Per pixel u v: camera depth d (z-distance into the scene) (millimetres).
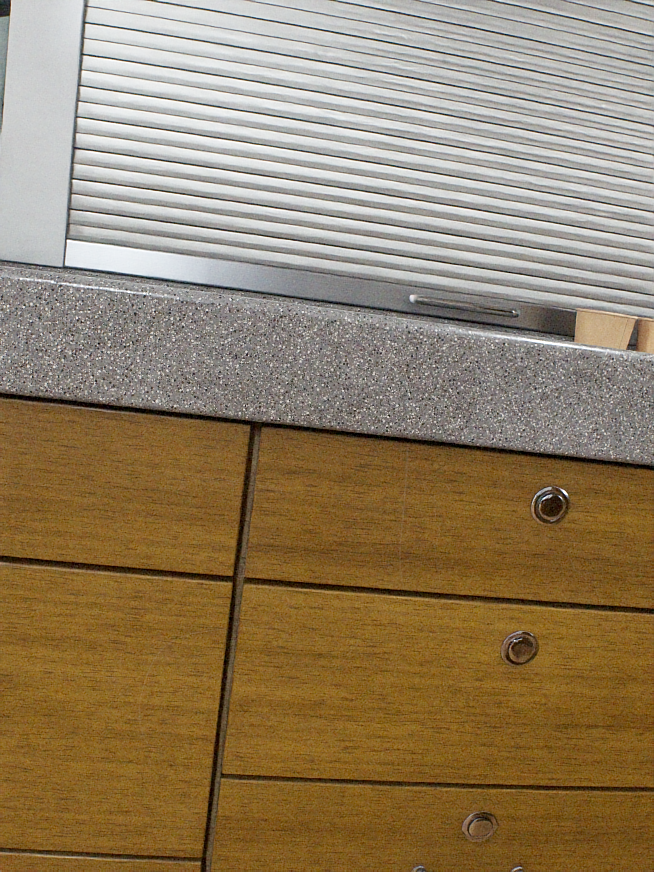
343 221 754
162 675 651
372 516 640
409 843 723
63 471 600
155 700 656
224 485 619
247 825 696
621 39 744
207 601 640
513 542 661
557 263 789
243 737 674
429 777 708
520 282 789
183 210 734
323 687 672
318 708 676
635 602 690
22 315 555
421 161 749
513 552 663
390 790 706
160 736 664
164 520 620
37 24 672
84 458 600
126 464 605
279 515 630
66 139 697
